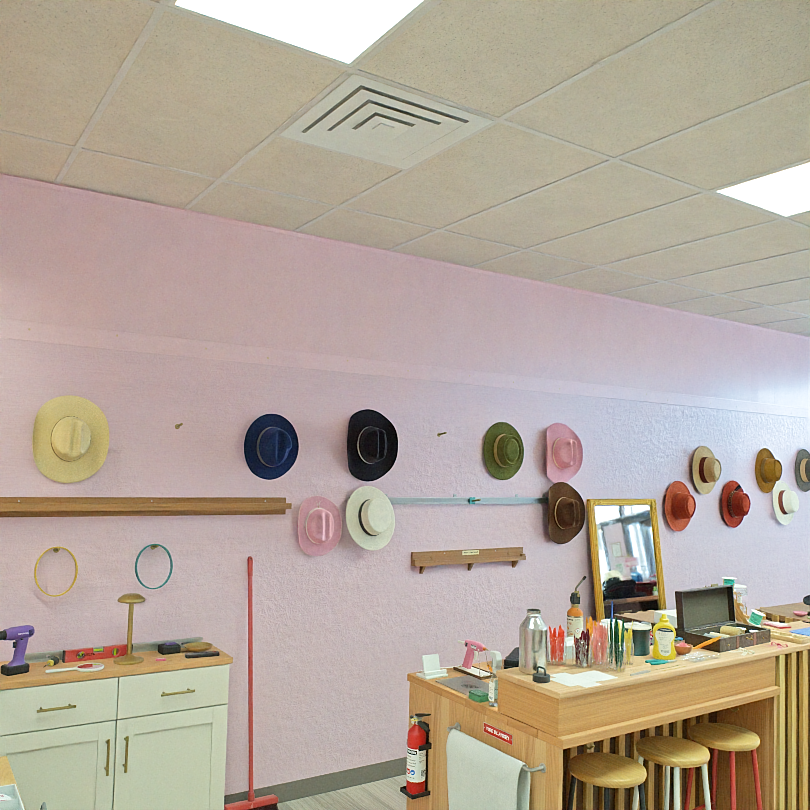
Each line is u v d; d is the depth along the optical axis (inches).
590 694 114.42
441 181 136.61
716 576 242.66
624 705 118.25
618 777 116.41
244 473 159.60
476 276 195.70
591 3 82.77
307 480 167.30
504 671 121.88
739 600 163.10
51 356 140.51
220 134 119.08
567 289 212.83
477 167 129.72
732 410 251.26
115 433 146.00
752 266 186.53
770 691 137.35
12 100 108.89
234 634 156.62
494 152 123.30
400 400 181.33
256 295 162.95
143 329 149.75
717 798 147.16
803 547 270.27
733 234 161.94
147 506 145.33
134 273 149.32
